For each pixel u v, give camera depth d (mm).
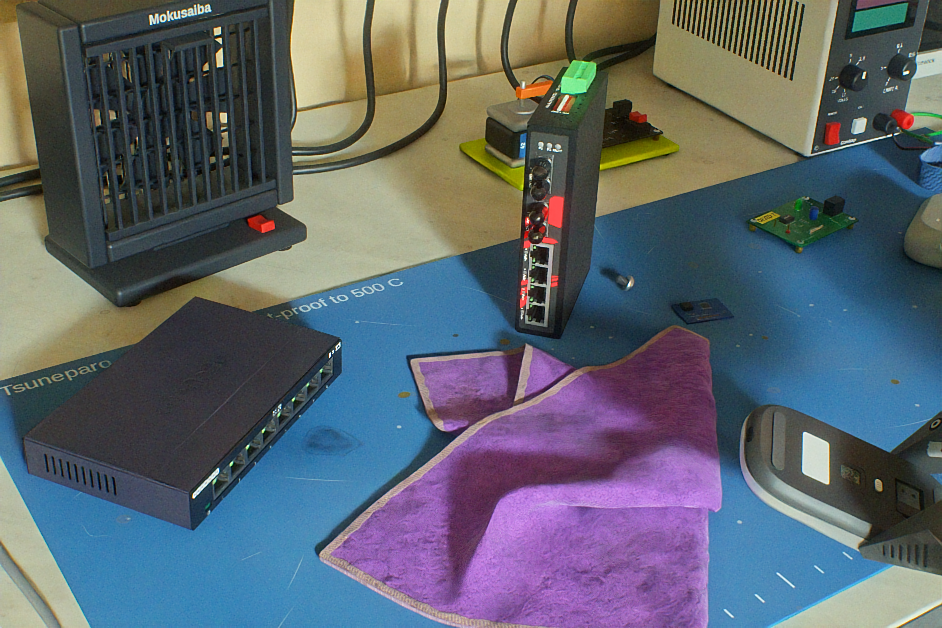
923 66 1205
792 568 648
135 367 725
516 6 1232
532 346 795
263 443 702
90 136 790
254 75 860
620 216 974
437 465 702
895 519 598
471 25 1213
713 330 839
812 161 1073
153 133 826
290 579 629
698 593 621
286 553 644
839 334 841
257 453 697
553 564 638
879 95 1073
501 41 1153
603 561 641
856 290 891
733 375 795
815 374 799
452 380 775
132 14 777
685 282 892
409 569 634
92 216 814
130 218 864
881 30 1036
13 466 695
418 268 895
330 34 1136
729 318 853
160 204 852
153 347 743
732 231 960
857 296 884
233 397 706
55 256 879
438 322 836
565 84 796
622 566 638
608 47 1278
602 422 733
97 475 675
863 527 589
